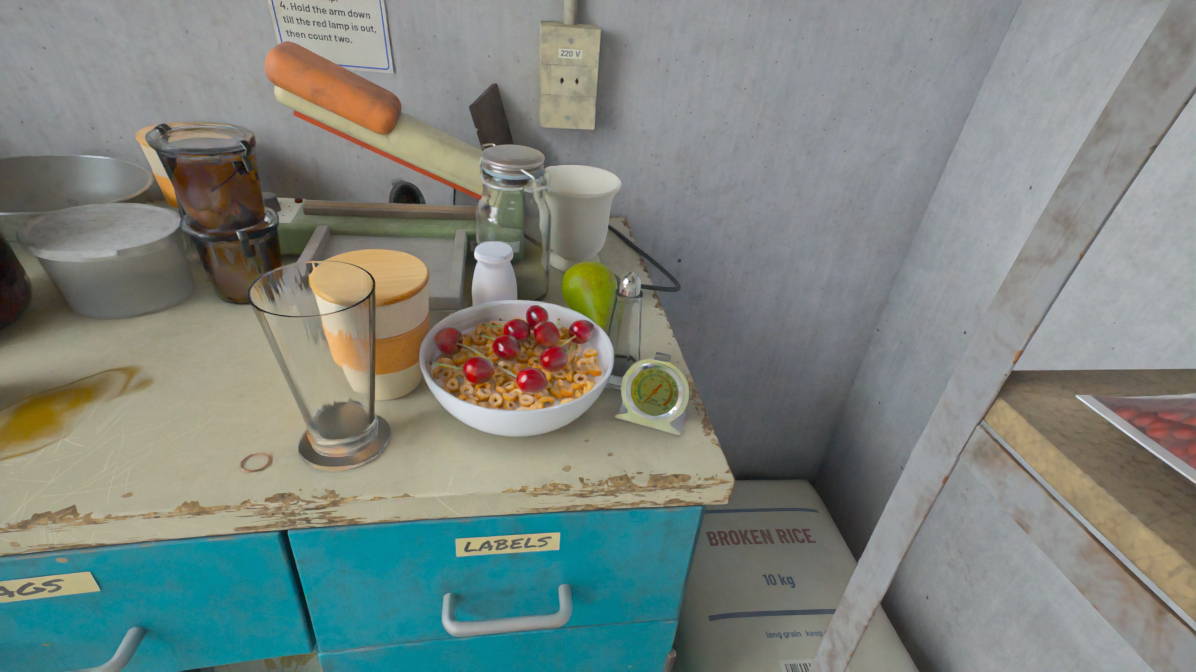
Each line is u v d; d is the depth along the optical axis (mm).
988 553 900
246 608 520
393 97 694
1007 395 358
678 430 551
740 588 1001
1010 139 857
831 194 969
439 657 600
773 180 943
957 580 959
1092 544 303
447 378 513
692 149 900
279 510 462
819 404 1226
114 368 569
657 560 558
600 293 665
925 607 1030
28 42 751
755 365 1149
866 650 938
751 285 1046
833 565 1054
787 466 1319
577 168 785
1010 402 353
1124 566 293
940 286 975
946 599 983
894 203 992
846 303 1092
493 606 565
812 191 962
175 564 481
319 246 671
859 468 1192
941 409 392
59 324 615
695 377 1148
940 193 977
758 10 810
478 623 526
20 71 765
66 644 512
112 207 662
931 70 883
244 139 587
